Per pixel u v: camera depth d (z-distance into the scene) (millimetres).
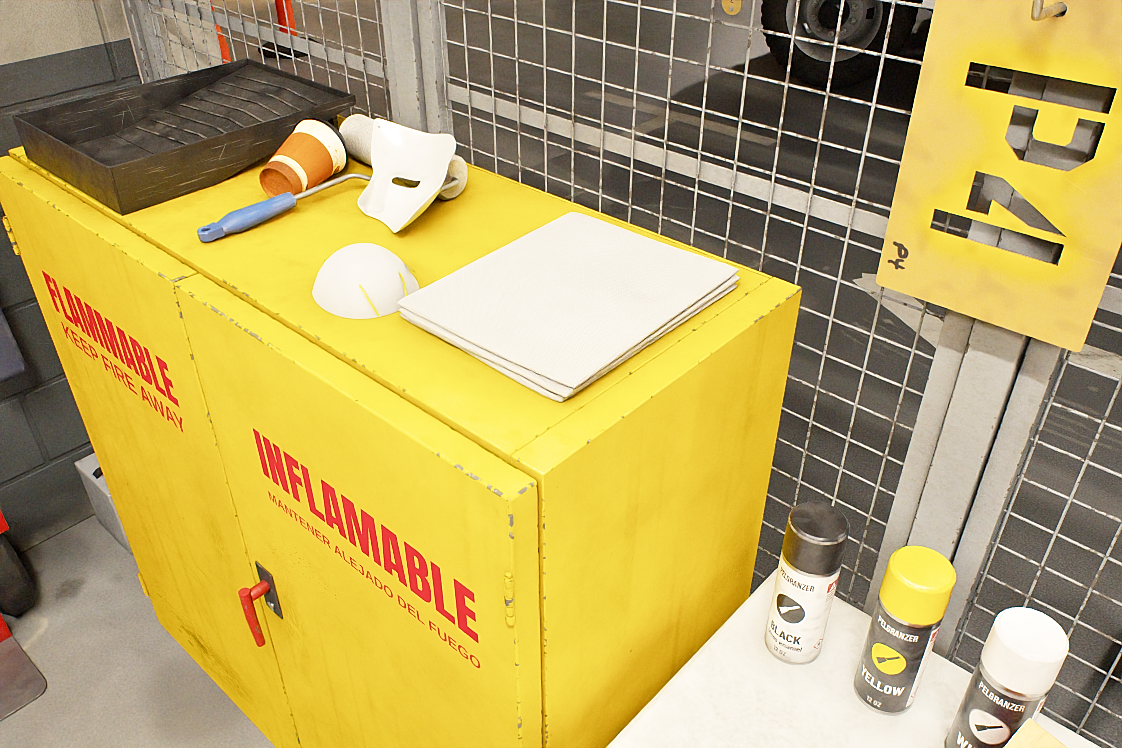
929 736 981
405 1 1310
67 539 2255
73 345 1442
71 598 2100
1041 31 745
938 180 855
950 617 1132
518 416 822
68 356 1492
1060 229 800
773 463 2485
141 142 1370
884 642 952
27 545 2220
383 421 832
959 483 1027
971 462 1005
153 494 1501
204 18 1763
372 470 893
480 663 914
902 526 1122
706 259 1015
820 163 4234
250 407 1041
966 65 795
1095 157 757
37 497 2191
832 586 992
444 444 800
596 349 865
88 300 1286
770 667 1054
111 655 1969
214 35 2078
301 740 1532
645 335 890
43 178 1287
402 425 822
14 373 1861
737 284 1020
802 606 1002
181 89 1457
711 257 1073
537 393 851
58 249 1280
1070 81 781
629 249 1034
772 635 1058
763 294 1002
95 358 1389
